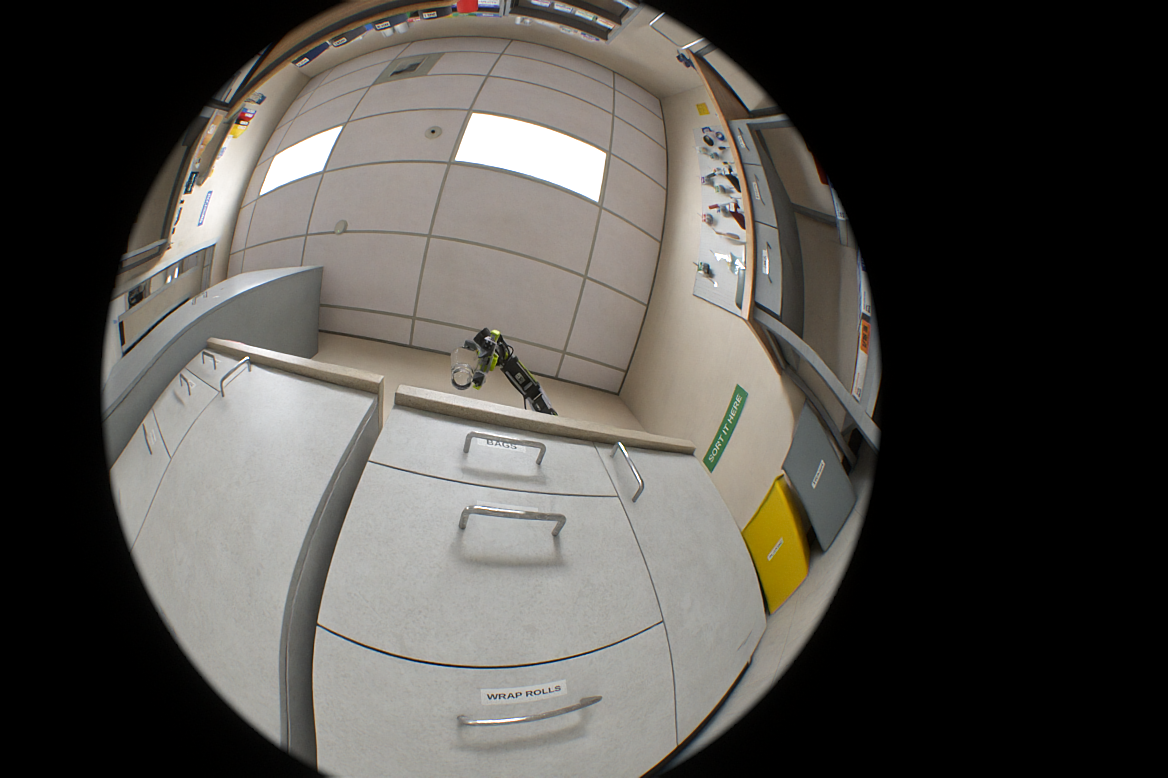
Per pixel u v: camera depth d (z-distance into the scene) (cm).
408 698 8.9
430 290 188.1
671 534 34.0
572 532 33.6
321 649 9.8
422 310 194.4
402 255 174.6
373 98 88.6
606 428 58.2
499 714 8.7
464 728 6.1
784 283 21.4
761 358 70.8
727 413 99.2
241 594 7.4
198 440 17.9
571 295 193.1
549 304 196.1
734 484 81.4
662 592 23.2
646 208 155.6
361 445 44.2
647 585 24.9
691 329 139.3
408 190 151.2
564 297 193.8
